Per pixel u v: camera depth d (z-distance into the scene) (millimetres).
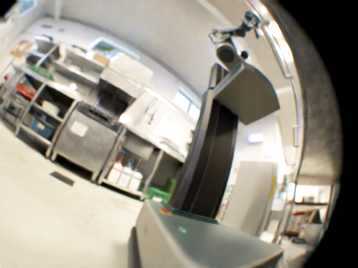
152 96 2581
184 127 2930
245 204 808
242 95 427
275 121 2135
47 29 1329
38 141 1568
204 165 479
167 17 1522
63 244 253
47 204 415
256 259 93
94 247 334
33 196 381
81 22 1714
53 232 276
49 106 1166
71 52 1574
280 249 99
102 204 867
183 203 437
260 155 2364
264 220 565
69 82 1819
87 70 1968
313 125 124
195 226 311
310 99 90
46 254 162
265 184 716
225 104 543
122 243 453
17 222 175
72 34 1720
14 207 216
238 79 368
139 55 2494
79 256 243
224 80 460
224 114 551
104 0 1166
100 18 1666
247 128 3051
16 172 417
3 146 486
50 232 265
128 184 1583
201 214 437
